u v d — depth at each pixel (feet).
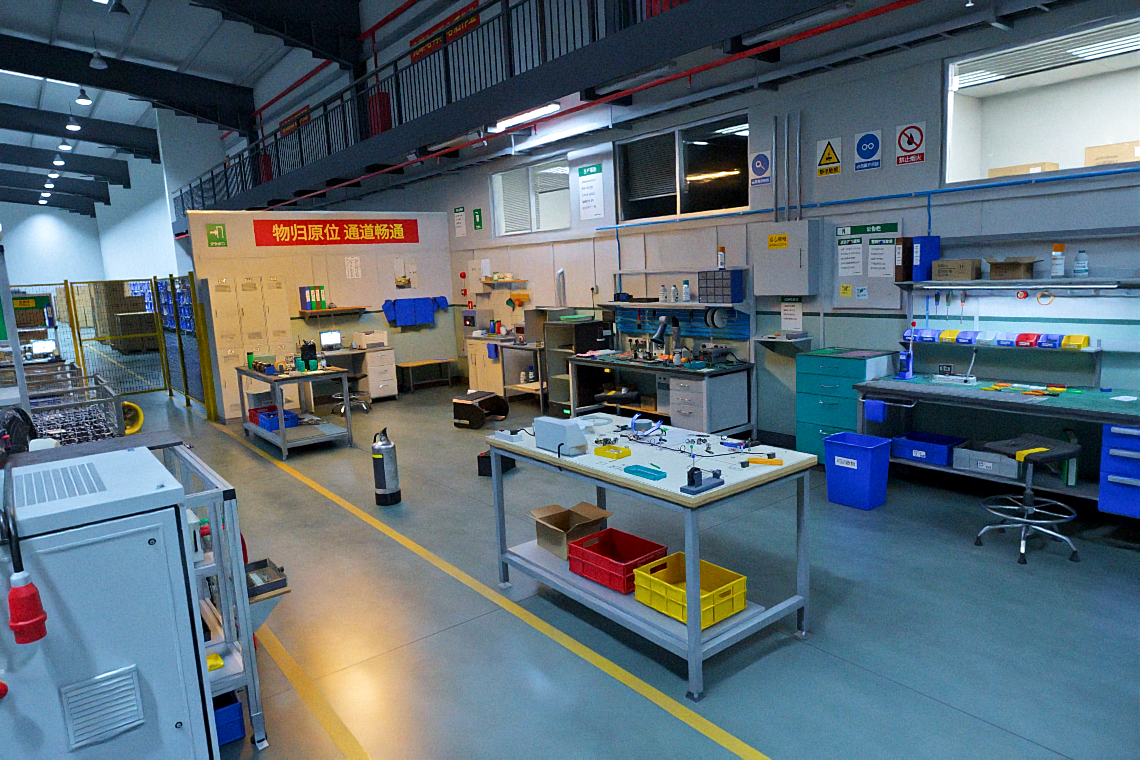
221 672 8.925
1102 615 11.076
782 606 10.499
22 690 5.251
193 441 26.585
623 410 27.342
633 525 15.859
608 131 26.006
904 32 17.389
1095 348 14.832
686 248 23.809
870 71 18.170
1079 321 15.339
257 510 18.207
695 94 21.606
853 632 10.947
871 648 10.482
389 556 14.806
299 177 45.964
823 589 12.394
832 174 19.346
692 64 21.797
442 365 36.626
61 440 19.254
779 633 11.025
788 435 21.556
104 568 5.499
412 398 33.386
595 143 26.640
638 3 30.016
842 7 16.820
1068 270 15.203
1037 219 15.702
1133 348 14.499
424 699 9.782
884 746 8.400
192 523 9.447
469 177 33.887
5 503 5.295
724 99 21.810
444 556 14.662
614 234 26.407
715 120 22.343
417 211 38.475
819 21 17.571
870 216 18.677
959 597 11.870
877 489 16.109
